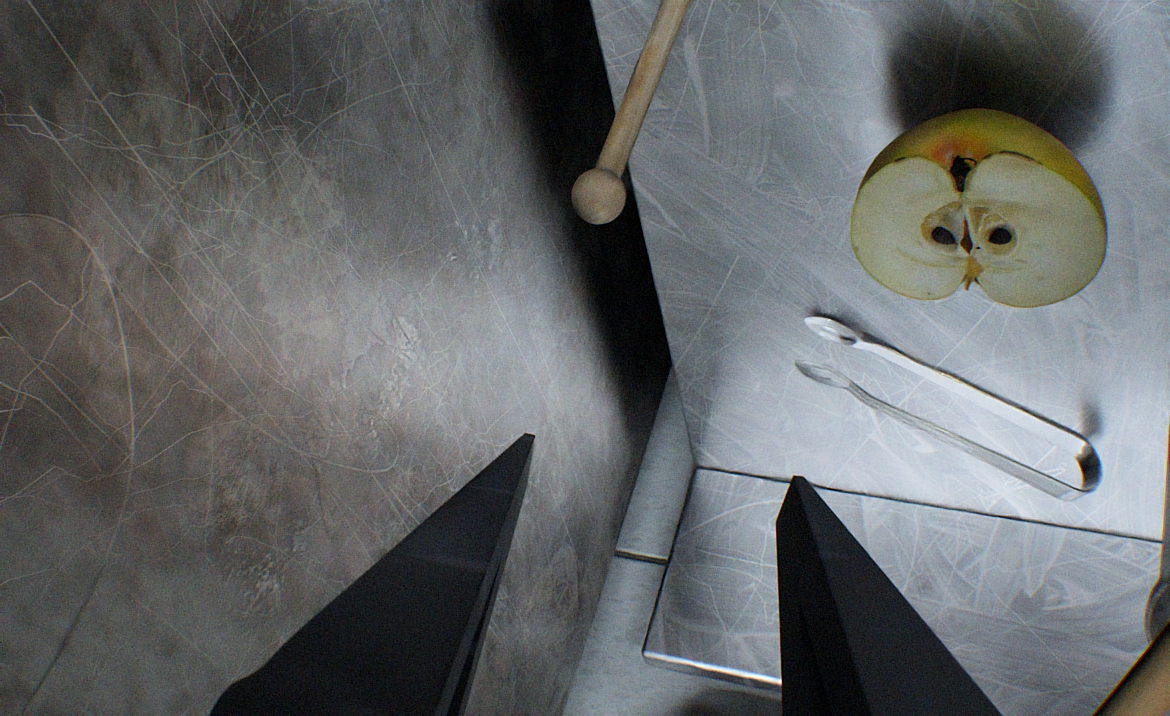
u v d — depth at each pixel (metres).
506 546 0.167
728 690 0.559
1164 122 0.338
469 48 0.344
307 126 0.271
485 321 0.383
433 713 0.123
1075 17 0.319
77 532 0.215
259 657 0.281
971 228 0.347
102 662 0.226
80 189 0.204
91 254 0.210
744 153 0.406
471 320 0.372
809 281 0.453
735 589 0.560
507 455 0.167
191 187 0.234
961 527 0.555
